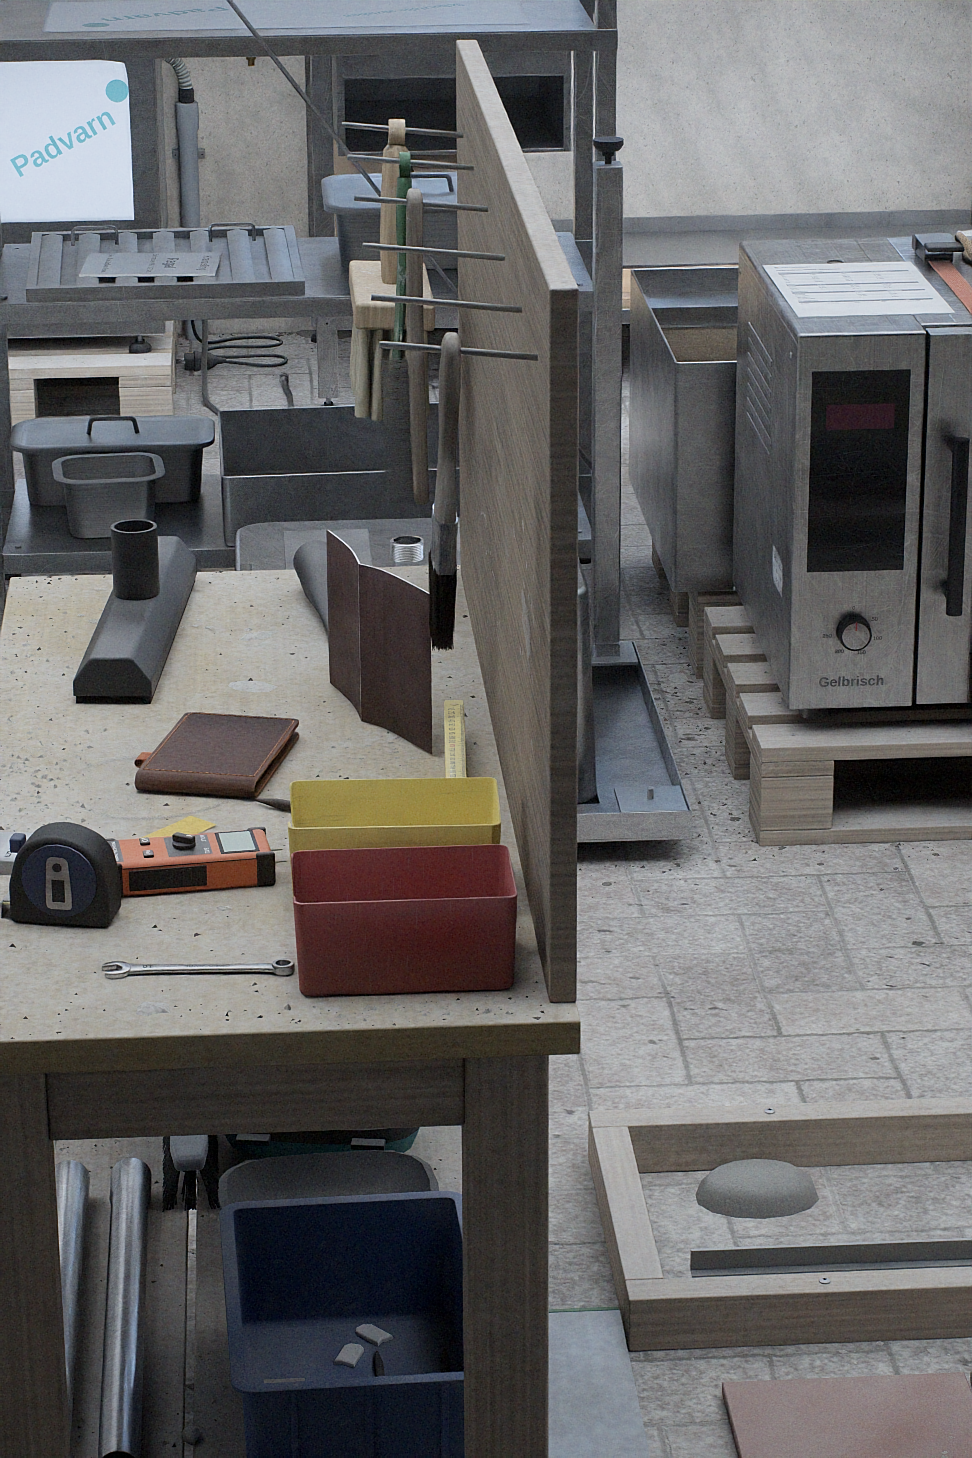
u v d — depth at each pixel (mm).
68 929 2636
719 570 5342
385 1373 3004
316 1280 3072
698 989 4343
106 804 2874
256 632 3271
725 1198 3795
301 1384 2768
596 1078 4112
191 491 5751
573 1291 3644
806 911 4567
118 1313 3042
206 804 2873
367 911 2495
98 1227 3261
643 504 5707
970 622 4716
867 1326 3538
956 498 4590
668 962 4419
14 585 3417
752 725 4807
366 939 2503
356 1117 2539
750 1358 3516
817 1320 3532
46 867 2621
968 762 5024
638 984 4358
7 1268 2551
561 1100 4059
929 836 4787
